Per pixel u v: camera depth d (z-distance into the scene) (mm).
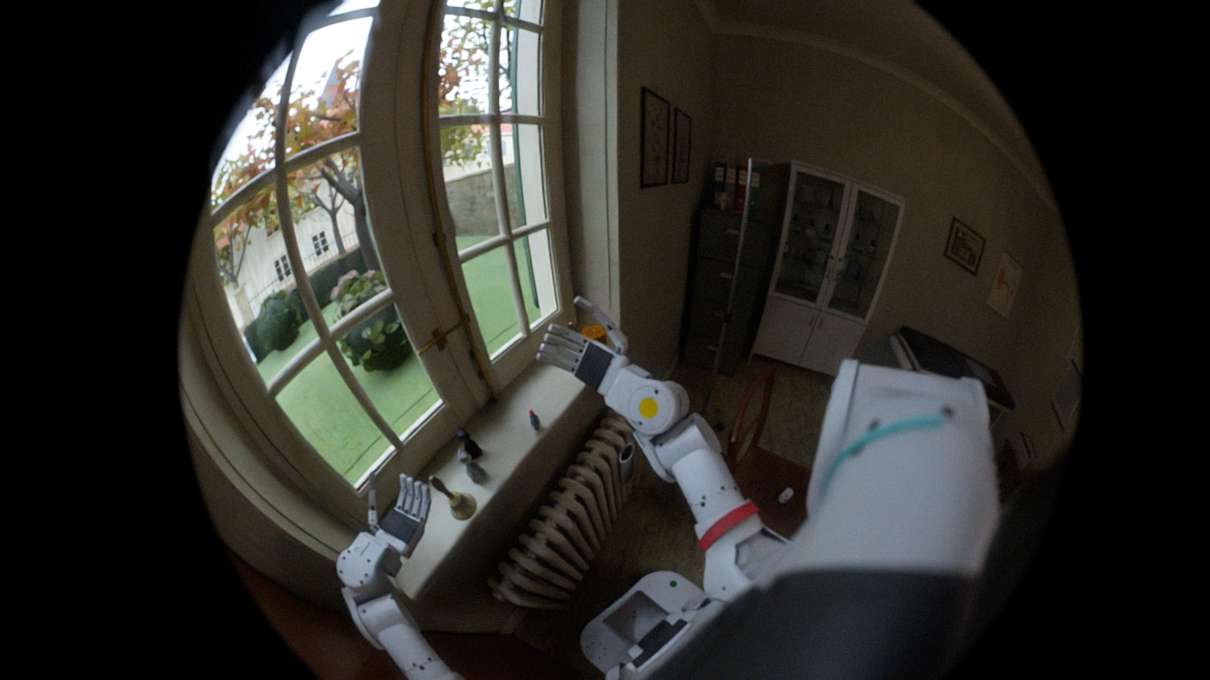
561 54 553
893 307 1776
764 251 1623
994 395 914
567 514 840
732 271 1786
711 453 377
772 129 1518
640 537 1295
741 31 1010
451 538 483
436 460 656
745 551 280
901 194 1246
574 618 915
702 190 1856
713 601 262
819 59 911
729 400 2103
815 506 176
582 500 893
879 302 1836
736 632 53
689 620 293
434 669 118
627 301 1148
